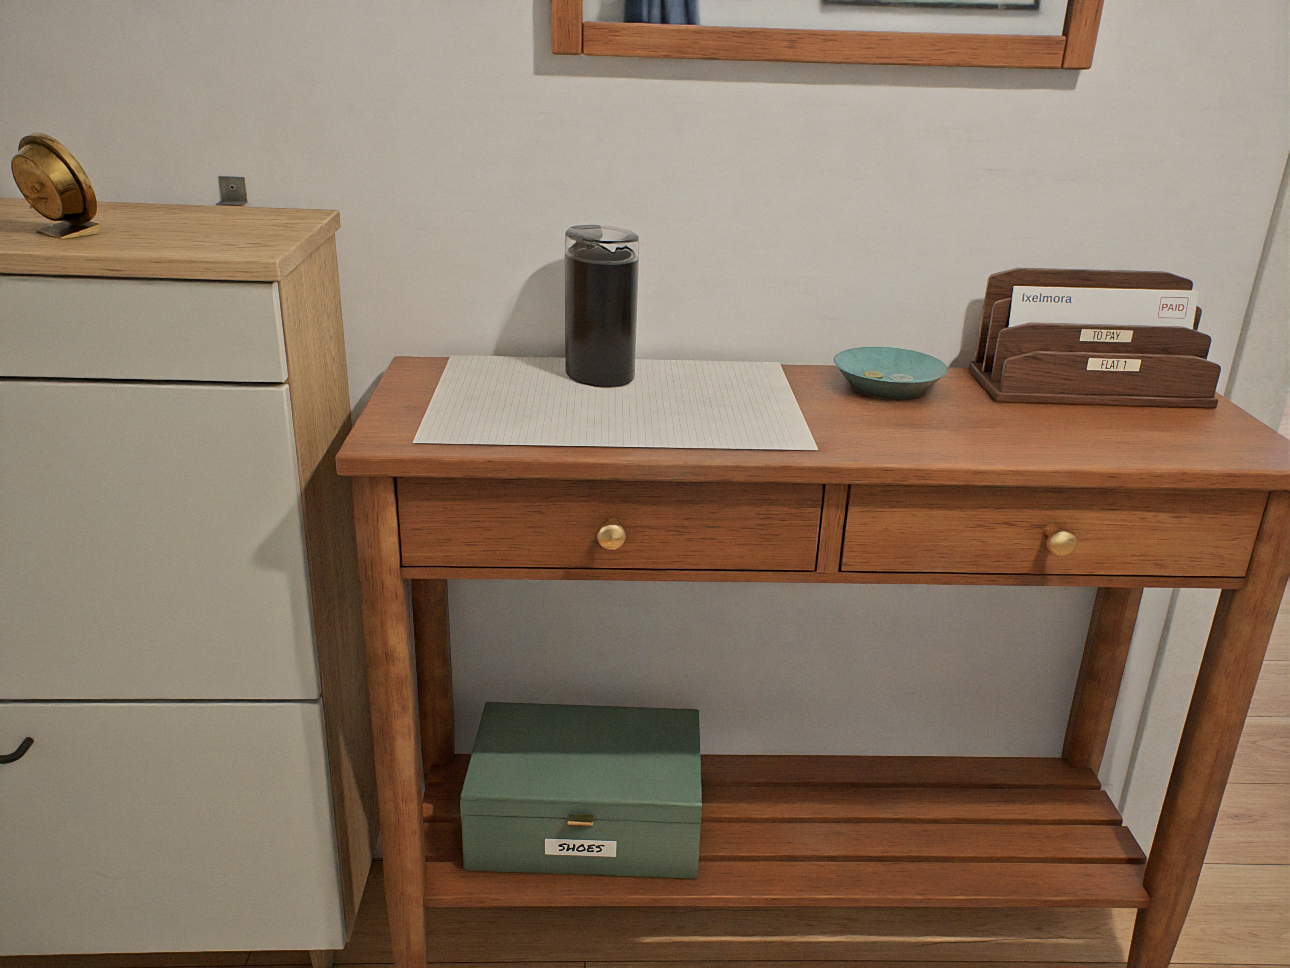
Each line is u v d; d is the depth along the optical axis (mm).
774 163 1346
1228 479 1154
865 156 1347
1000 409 1297
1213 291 1433
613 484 1149
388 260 1378
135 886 1406
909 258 1400
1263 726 2144
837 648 1636
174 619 1252
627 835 1399
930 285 1415
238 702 1305
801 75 1306
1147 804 1752
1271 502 1180
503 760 1442
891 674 1658
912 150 1346
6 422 1150
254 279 1092
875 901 1413
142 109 1297
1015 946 1627
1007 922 1668
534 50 1285
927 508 1173
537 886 1406
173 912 1426
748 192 1359
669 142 1332
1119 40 1304
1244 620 1240
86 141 1310
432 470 1118
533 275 1392
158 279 1098
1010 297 1351
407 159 1329
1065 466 1146
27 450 1163
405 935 1390
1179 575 1218
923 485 1162
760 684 1657
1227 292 1434
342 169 1332
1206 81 1327
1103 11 1291
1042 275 1372
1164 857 1393
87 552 1214
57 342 1117
